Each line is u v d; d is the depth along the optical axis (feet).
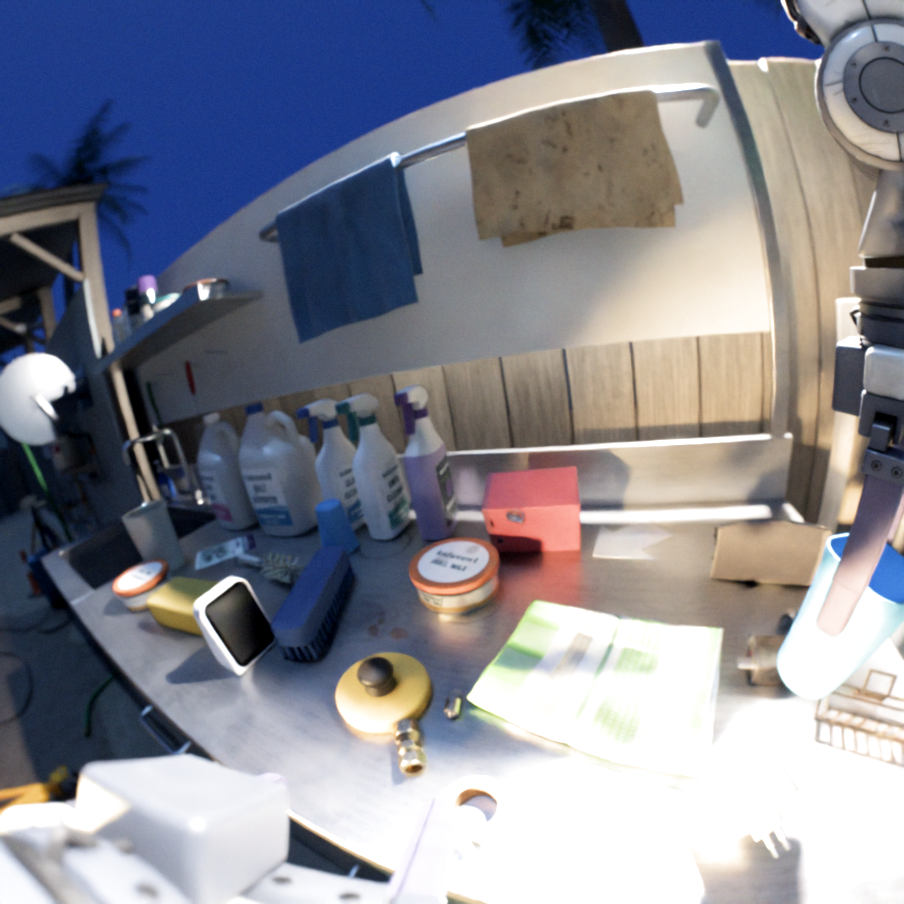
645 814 0.557
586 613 1.238
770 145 1.326
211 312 2.686
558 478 1.728
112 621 1.703
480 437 2.962
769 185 1.446
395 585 1.809
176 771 0.167
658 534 1.689
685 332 1.640
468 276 2.042
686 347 2.092
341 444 2.416
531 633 1.245
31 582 7.387
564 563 1.693
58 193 2.983
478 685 1.059
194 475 3.754
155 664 1.354
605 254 1.687
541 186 1.387
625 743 0.734
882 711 0.430
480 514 2.392
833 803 0.326
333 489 2.371
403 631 1.469
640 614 1.239
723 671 0.862
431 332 2.260
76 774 2.452
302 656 1.370
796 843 0.302
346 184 1.736
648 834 0.505
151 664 1.353
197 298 2.226
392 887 0.181
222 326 3.050
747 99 1.258
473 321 2.126
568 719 0.863
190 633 1.587
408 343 2.350
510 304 2.001
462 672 1.197
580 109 1.171
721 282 1.465
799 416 1.837
